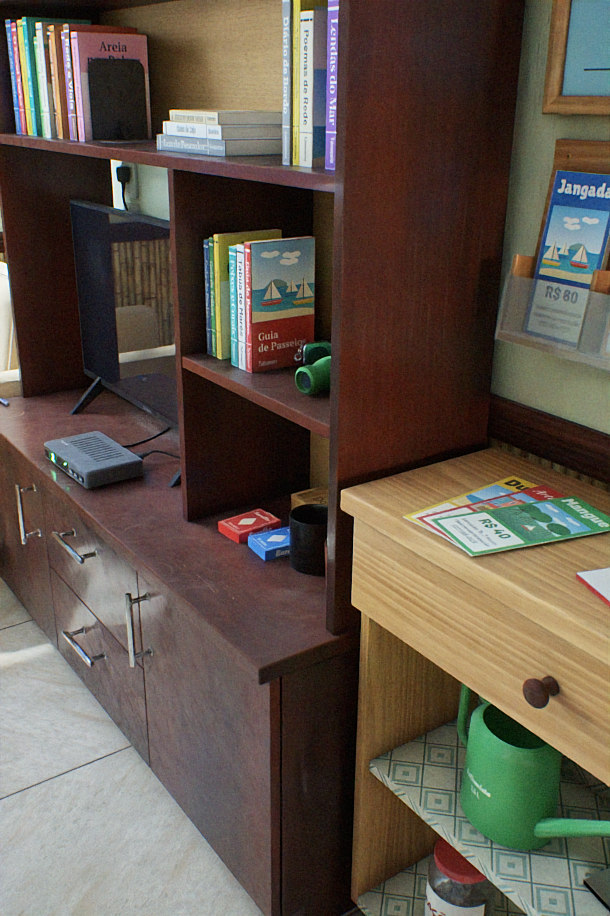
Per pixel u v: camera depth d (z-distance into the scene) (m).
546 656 0.971
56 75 1.832
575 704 0.950
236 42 1.674
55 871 1.609
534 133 1.204
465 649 1.080
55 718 2.001
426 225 1.162
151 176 2.134
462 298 1.240
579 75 1.110
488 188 1.204
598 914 1.119
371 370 1.186
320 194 1.561
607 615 0.908
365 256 1.121
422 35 1.067
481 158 1.180
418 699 1.396
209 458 1.626
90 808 1.751
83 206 2.064
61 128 1.867
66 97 1.850
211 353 1.532
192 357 1.519
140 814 1.738
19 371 2.280
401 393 1.230
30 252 2.192
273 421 1.683
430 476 1.234
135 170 2.187
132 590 1.625
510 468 1.264
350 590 1.294
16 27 1.945
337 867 1.475
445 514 1.116
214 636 1.326
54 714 2.014
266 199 1.527
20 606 2.435
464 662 1.086
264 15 1.586
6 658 2.211
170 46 1.874
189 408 1.569
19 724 1.981
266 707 1.279
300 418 1.265
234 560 1.511
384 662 1.321
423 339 1.222
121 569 1.649
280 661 1.247
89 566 1.797
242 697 1.338
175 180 1.423
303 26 1.156
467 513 1.116
